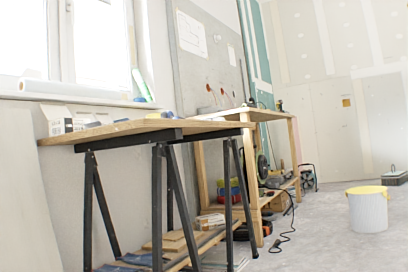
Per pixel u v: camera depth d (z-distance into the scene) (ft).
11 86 3.810
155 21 6.539
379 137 11.394
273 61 13.514
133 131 3.231
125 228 4.987
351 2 11.773
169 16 6.903
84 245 3.798
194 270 3.700
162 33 6.725
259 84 11.881
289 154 11.417
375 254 4.670
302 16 12.814
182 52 6.965
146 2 6.324
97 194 4.242
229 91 9.092
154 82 6.245
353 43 11.808
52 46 4.462
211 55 8.320
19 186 3.232
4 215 2.981
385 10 11.124
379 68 11.337
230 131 5.127
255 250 5.411
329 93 12.348
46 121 3.957
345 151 12.059
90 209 3.914
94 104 4.767
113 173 4.933
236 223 5.417
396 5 10.902
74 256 4.030
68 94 4.270
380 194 5.701
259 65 12.259
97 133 3.155
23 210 3.187
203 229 5.138
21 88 3.757
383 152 11.321
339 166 12.181
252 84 11.424
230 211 4.911
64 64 4.575
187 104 6.865
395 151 11.094
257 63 12.046
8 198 3.078
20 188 3.235
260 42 12.903
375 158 11.475
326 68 12.382
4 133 3.250
